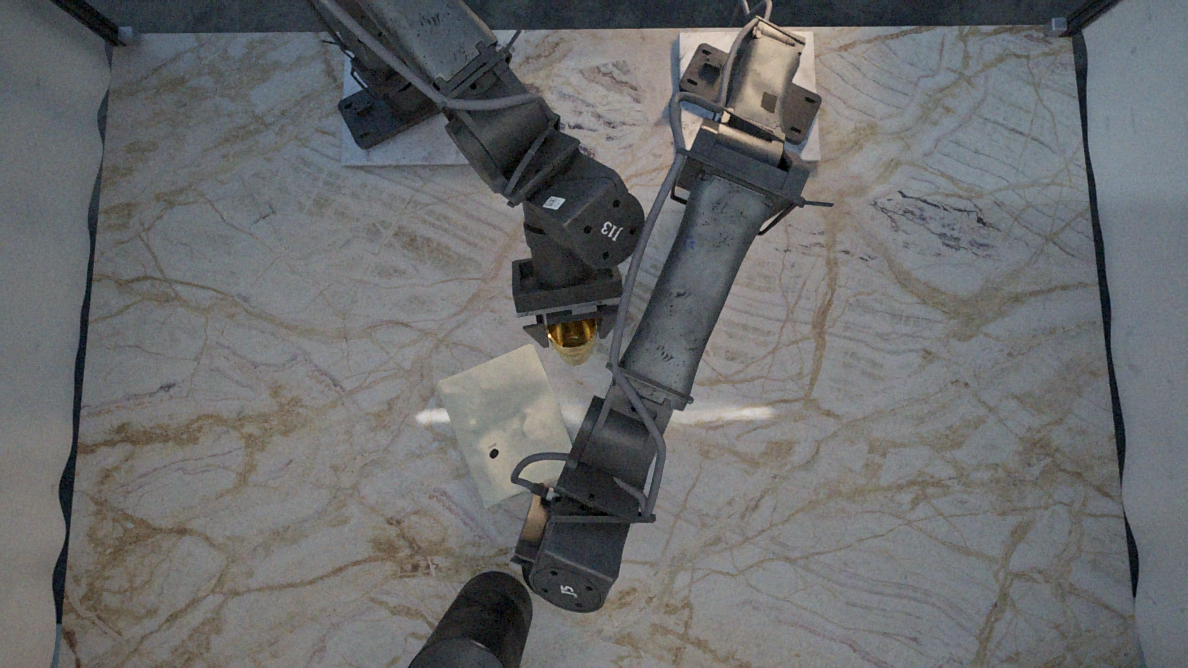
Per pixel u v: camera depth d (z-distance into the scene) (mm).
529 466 698
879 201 764
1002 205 763
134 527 718
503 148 403
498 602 614
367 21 559
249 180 769
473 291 751
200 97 782
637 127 776
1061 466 725
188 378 739
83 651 702
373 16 381
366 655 701
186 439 730
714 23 1683
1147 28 699
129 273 755
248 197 766
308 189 767
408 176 769
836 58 787
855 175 768
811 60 776
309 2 567
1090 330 745
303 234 760
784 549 715
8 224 654
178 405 735
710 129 402
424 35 374
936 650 701
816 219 762
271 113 779
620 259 425
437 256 757
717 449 728
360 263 756
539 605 707
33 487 691
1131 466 715
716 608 707
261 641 703
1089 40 783
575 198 394
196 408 735
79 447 730
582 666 699
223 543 716
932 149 772
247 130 776
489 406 723
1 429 645
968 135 774
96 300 751
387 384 738
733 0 1691
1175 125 660
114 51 789
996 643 702
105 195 766
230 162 771
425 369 740
